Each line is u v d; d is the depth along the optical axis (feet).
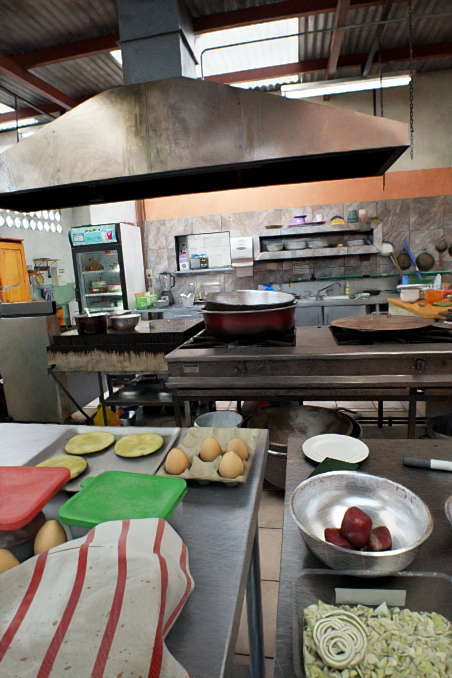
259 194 14.522
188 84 7.573
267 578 5.124
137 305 14.083
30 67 10.135
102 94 7.923
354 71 12.668
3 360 9.093
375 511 1.860
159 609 1.106
